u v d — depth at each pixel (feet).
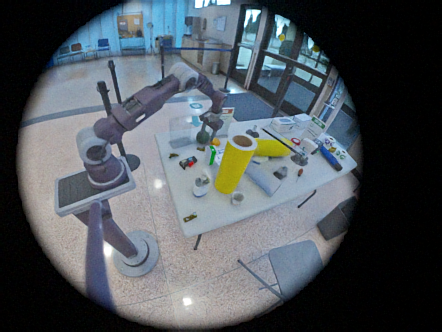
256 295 3.216
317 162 3.222
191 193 2.479
